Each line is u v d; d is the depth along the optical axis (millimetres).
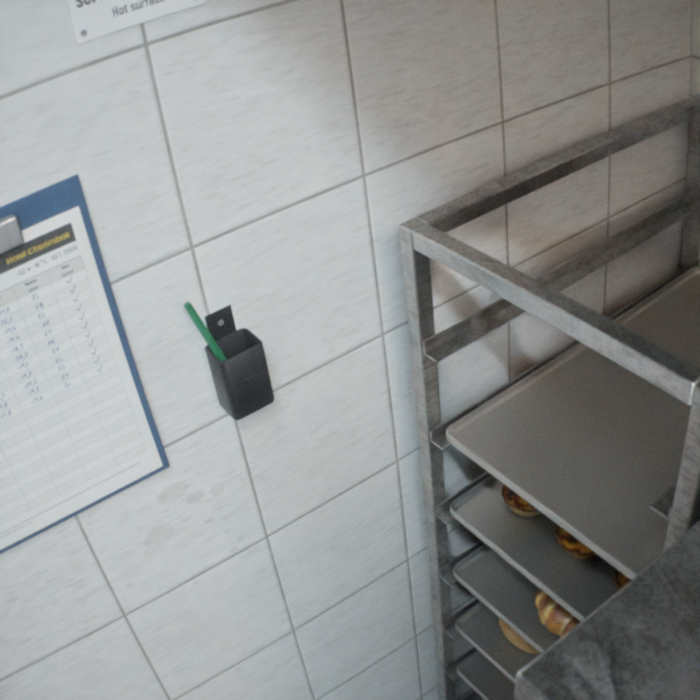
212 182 765
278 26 730
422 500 1163
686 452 630
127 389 796
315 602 1128
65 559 851
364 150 848
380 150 859
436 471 1034
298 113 784
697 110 1056
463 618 1223
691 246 1194
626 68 1026
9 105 622
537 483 912
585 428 971
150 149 714
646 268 1248
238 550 996
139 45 664
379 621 1241
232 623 1050
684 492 650
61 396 757
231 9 696
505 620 1059
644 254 1229
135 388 801
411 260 860
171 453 874
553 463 933
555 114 985
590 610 909
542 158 1005
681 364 616
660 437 939
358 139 837
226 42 708
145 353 803
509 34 888
